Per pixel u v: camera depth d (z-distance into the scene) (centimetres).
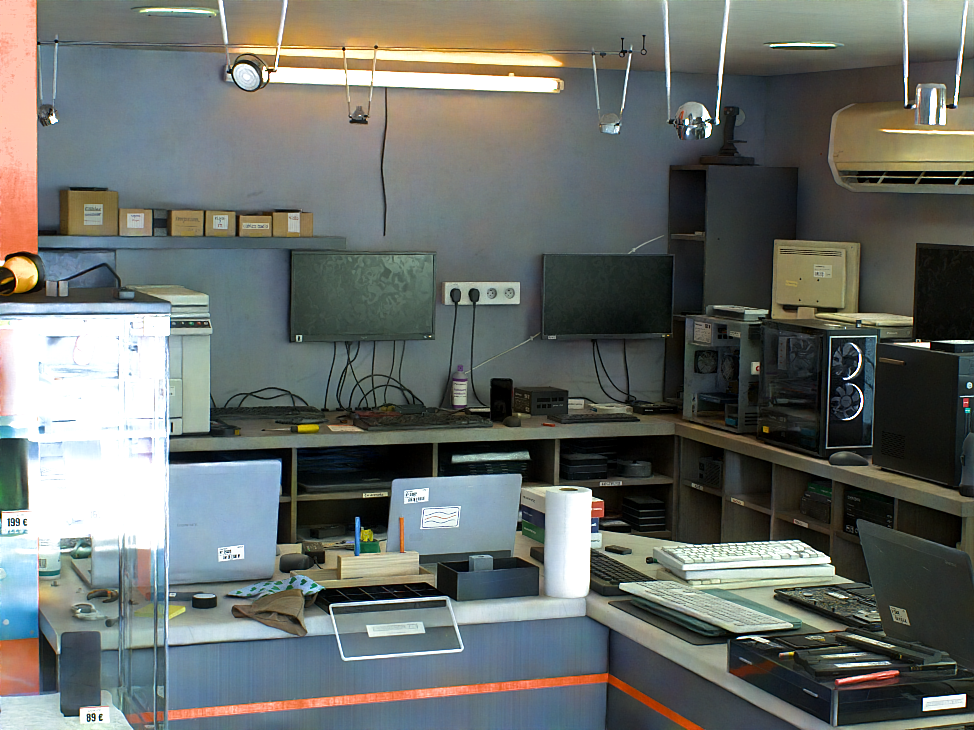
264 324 666.7
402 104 677.5
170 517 403.1
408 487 422.3
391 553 415.4
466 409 672.5
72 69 634.3
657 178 717.1
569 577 403.1
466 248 691.6
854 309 661.8
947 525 548.9
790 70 692.1
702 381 668.7
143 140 645.1
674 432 662.6
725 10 312.7
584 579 404.8
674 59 642.9
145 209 641.5
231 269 660.5
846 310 662.8
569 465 658.6
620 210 712.7
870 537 363.3
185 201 652.4
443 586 404.7
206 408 604.2
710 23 496.1
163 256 651.4
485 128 689.9
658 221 718.9
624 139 710.5
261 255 664.0
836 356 595.7
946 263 588.3
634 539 471.2
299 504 667.7
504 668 401.5
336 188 671.6
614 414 668.9
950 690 318.5
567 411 680.9
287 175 664.6
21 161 375.7
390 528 424.0
